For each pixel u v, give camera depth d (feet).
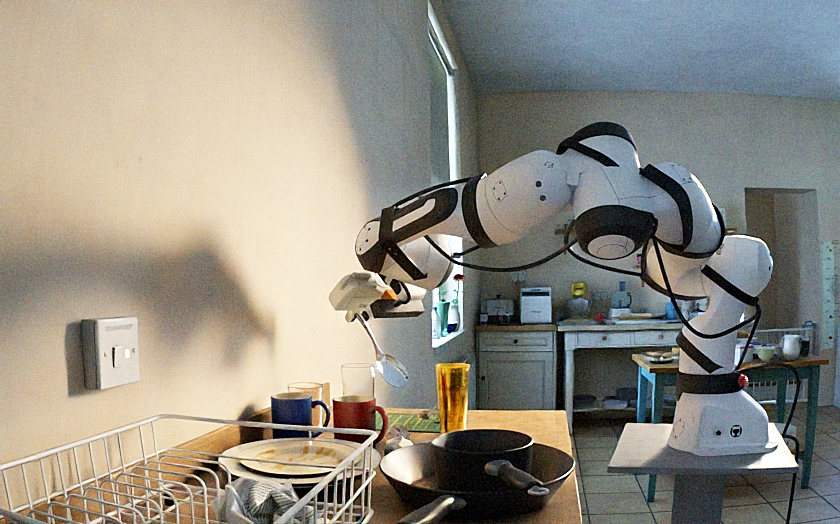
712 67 14.662
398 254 3.488
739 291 3.208
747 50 13.135
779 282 19.576
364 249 3.551
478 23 12.950
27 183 1.925
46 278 2.039
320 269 5.065
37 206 1.985
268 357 4.042
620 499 10.340
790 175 16.210
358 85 6.145
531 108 17.921
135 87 2.574
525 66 15.714
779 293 19.575
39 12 1.883
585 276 17.516
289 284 4.425
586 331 15.432
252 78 3.792
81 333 2.238
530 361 15.922
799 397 17.270
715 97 16.746
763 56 13.359
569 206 2.998
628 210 2.671
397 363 4.527
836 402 15.443
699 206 2.802
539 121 17.867
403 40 8.260
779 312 19.553
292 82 4.452
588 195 2.767
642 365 10.693
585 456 13.401
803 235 17.251
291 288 4.461
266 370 4.003
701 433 3.256
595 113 17.525
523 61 15.335
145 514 2.367
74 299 2.202
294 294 4.514
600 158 2.799
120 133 2.488
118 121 2.467
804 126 16.099
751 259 3.151
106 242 2.416
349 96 5.850
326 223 5.219
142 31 2.583
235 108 3.581
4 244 1.815
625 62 14.960
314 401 3.777
